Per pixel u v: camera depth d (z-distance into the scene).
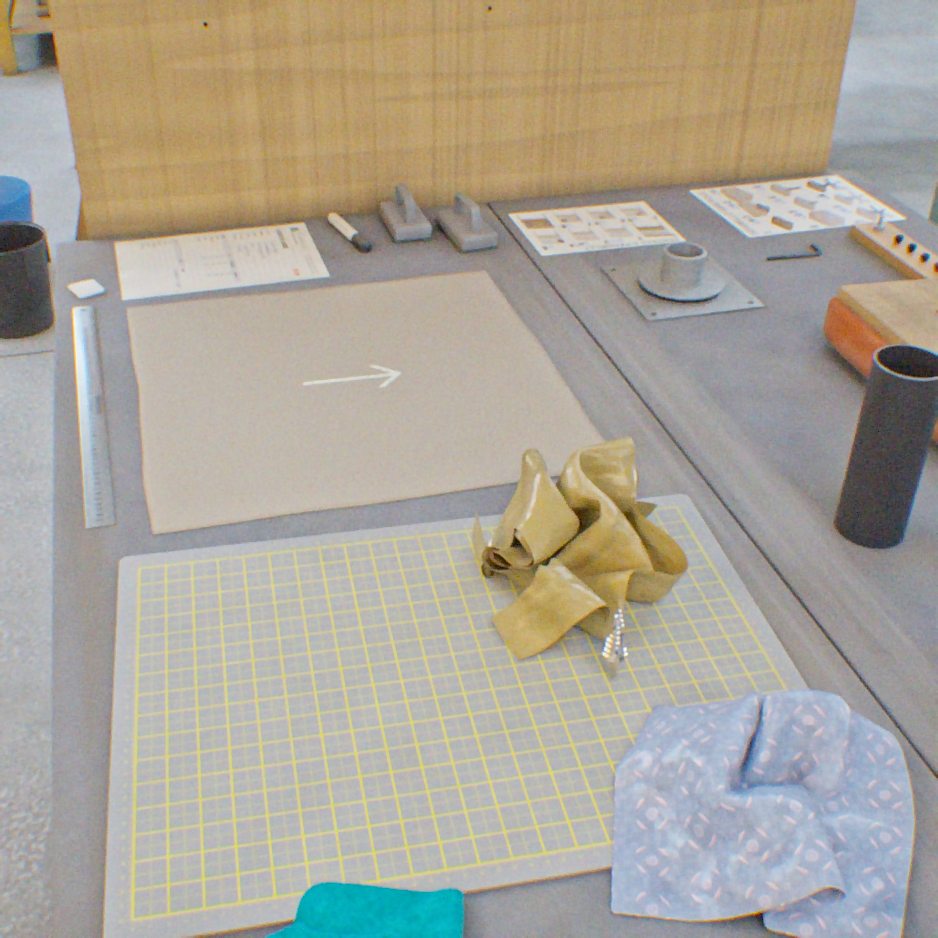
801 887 0.824
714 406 1.448
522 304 1.672
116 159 1.793
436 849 0.895
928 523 1.254
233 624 1.103
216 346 1.555
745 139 2.069
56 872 0.875
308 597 1.136
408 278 1.735
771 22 1.961
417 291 1.700
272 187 1.885
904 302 1.500
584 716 1.012
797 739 0.946
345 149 1.883
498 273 1.756
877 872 0.879
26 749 2.090
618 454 1.173
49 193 4.293
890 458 1.156
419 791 0.942
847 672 1.065
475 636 1.094
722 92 2.007
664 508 1.265
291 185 1.891
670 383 1.493
